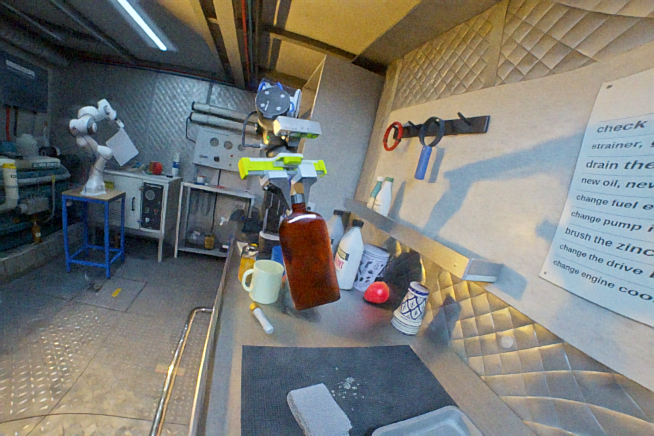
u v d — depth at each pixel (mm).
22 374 823
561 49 388
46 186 1608
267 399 351
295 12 1080
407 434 318
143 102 2248
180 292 1911
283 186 429
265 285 609
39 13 1349
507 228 495
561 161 382
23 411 722
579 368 301
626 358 255
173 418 910
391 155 1048
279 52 1623
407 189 901
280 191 433
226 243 2694
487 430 335
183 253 2607
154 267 2152
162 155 2459
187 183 2281
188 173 2585
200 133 2397
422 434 322
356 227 798
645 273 251
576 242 338
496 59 558
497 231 520
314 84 1598
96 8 1156
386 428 307
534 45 445
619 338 262
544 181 417
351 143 1297
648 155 264
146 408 903
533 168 445
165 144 2436
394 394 411
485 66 601
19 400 747
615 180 290
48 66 1828
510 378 413
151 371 1117
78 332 1137
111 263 1765
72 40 1678
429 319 700
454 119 688
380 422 345
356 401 383
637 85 282
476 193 597
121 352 1151
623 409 260
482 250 554
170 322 1540
